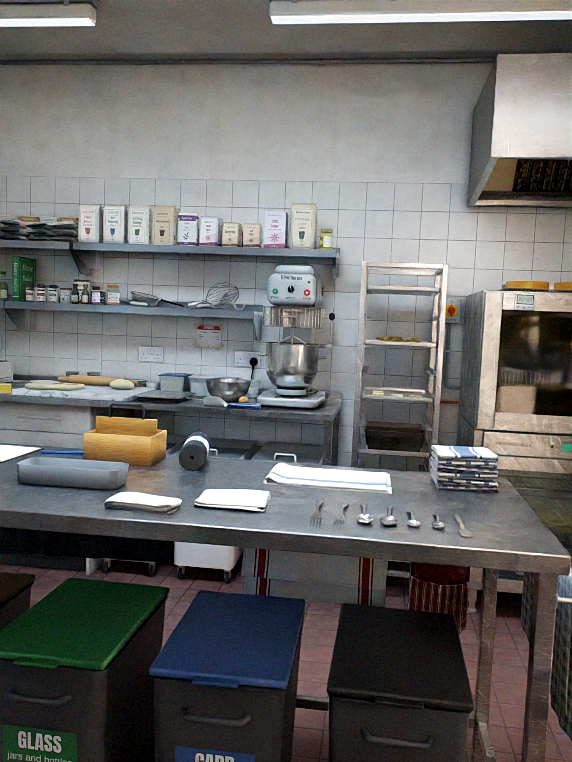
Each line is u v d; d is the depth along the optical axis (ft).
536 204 12.057
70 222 12.566
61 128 13.278
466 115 12.287
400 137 12.465
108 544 7.454
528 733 4.585
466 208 12.411
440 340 10.712
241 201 12.934
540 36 11.231
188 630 5.699
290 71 12.629
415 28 11.111
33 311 13.629
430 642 5.672
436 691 4.916
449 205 12.446
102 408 11.852
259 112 12.760
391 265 10.720
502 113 9.790
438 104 12.335
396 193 12.551
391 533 4.712
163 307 13.266
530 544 4.606
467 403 11.377
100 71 13.091
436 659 5.388
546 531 4.923
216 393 11.623
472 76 12.223
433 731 4.849
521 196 12.260
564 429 10.140
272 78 12.681
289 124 12.706
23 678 5.240
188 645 5.440
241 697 5.022
